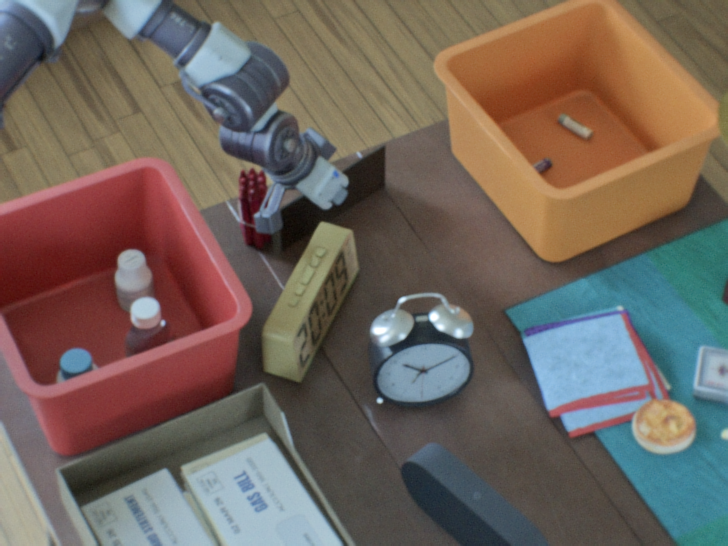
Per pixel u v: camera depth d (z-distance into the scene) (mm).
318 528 2041
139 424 2135
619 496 2090
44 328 2243
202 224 2158
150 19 2035
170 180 2204
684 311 2264
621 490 2095
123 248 2291
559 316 2259
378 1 3796
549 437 2143
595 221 2282
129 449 2077
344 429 2151
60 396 1998
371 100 3605
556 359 2180
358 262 2319
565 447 2134
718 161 3496
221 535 2040
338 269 2239
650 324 2251
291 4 3790
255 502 2063
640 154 2436
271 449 2111
